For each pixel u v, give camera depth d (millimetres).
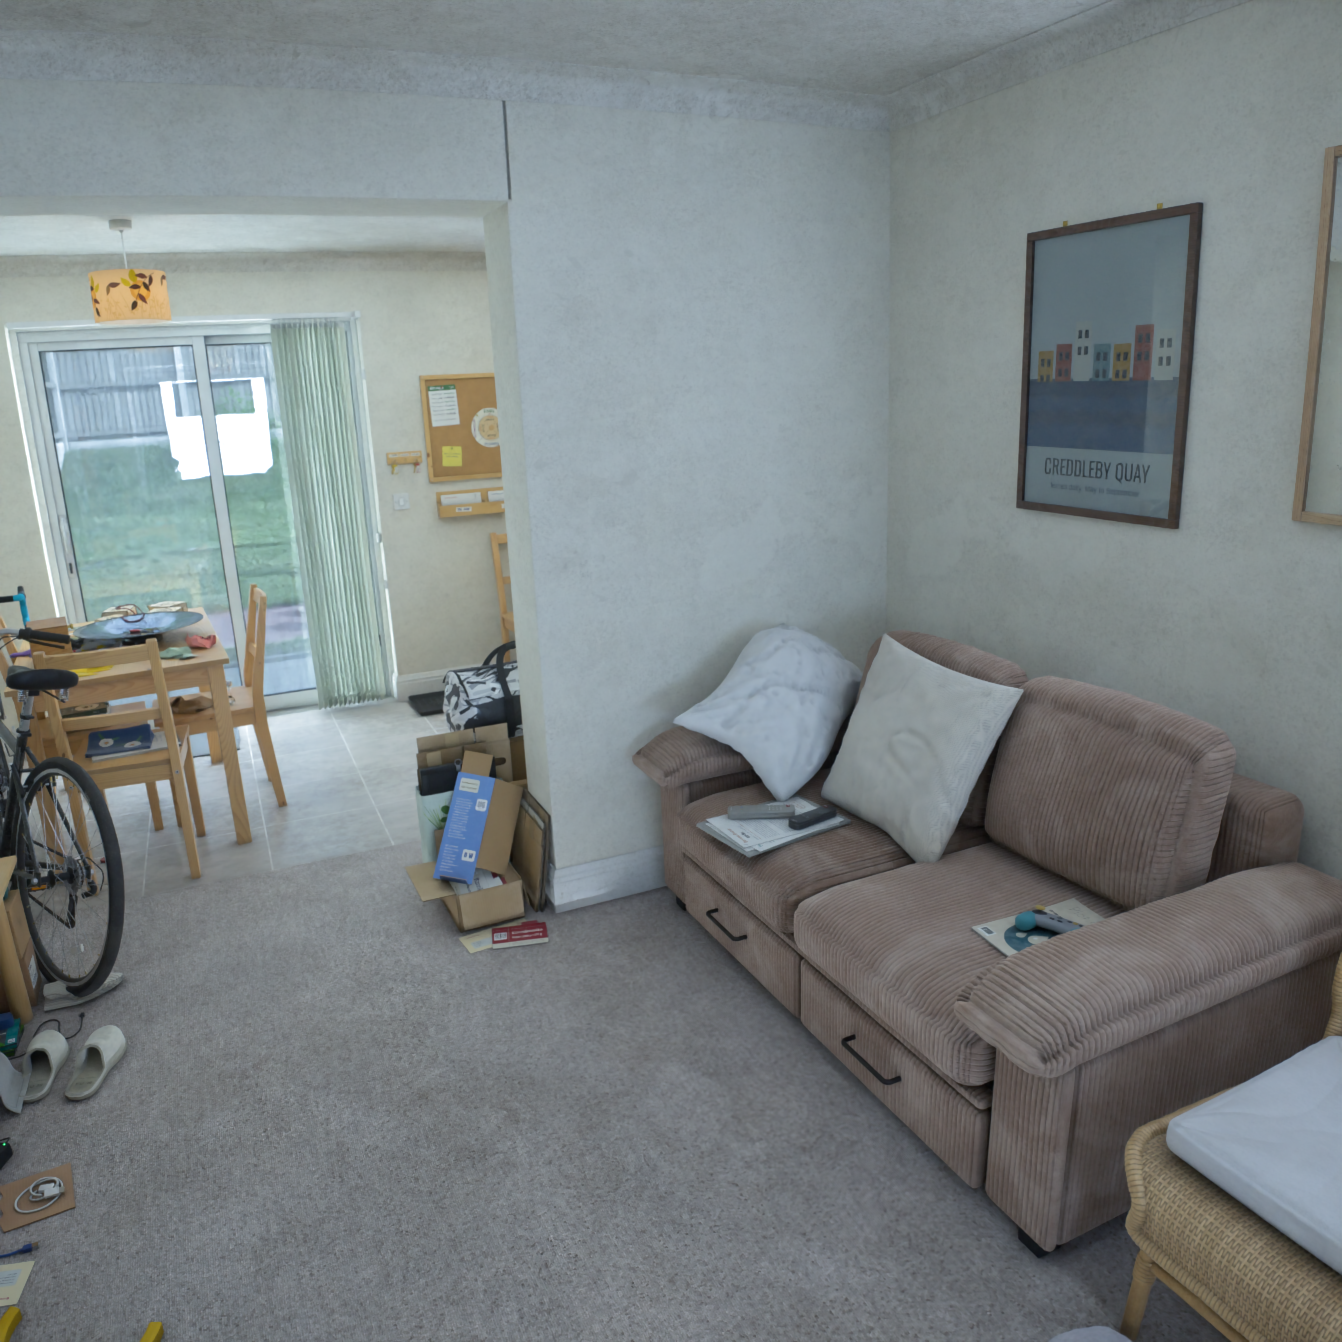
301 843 3861
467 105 2613
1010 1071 1832
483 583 5719
